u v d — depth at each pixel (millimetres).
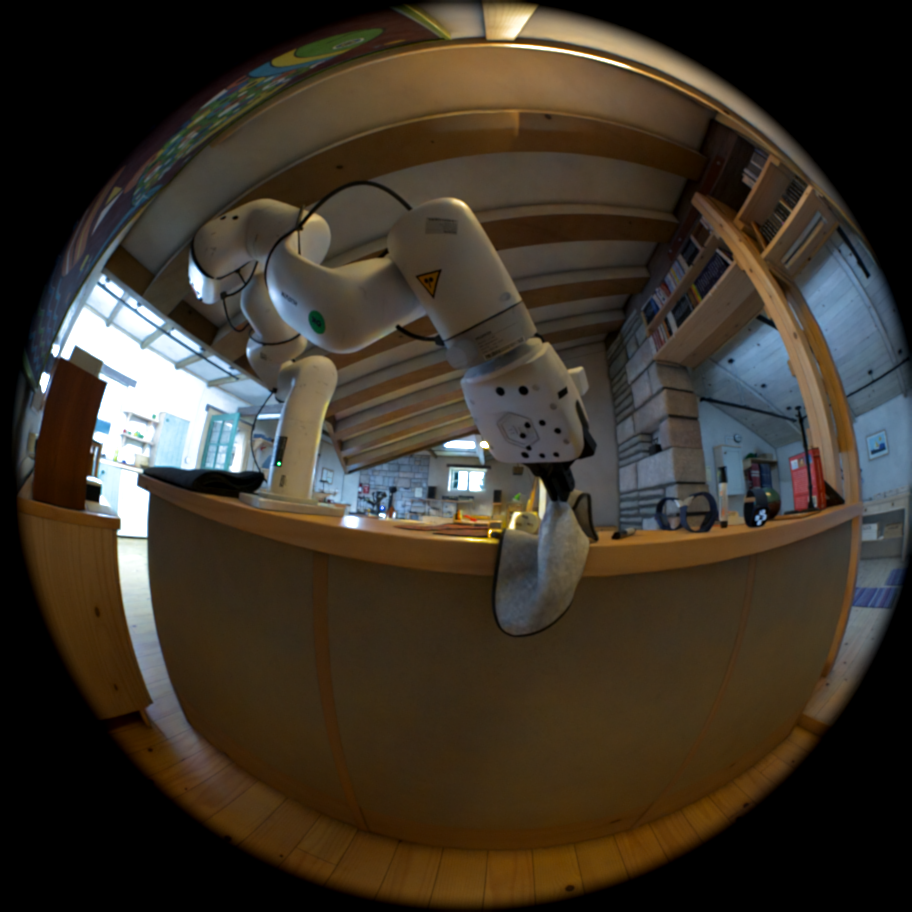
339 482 7867
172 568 371
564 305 2225
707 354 1567
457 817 199
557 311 2298
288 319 182
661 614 287
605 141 598
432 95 416
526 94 425
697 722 208
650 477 2003
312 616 332
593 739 243
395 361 2412
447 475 7837
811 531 213
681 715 224
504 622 250
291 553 357
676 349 1638
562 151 700
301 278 149
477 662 301
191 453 2866
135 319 1207
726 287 903
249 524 318
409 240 144
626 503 2417
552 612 230
